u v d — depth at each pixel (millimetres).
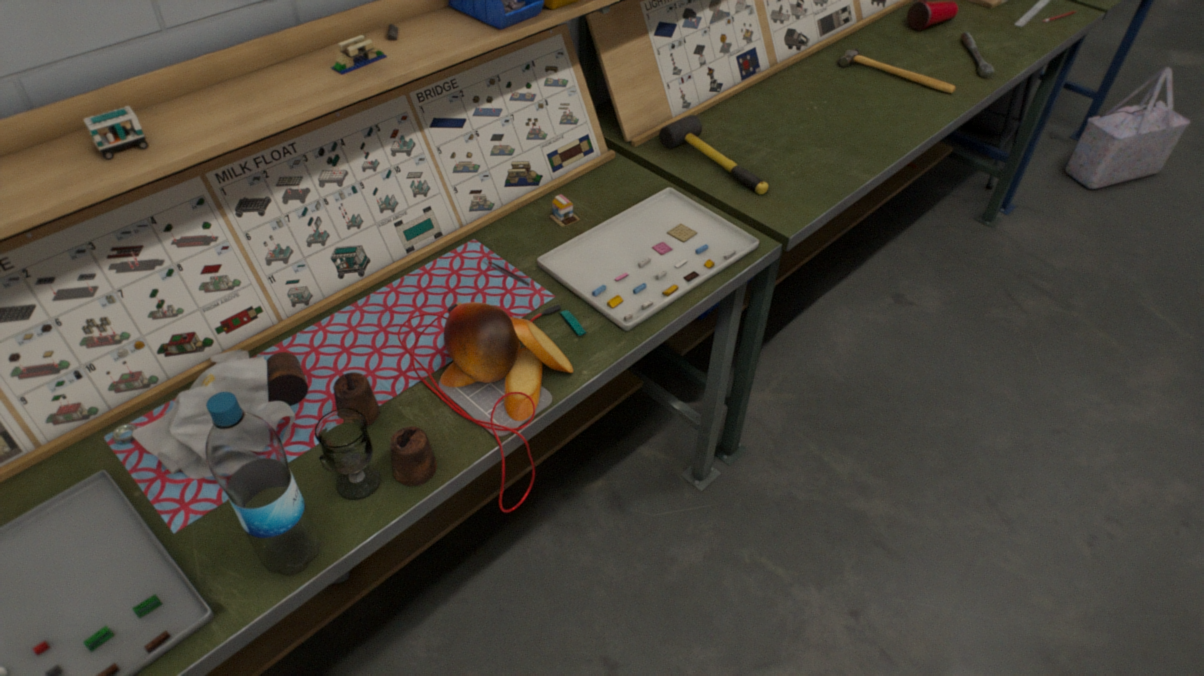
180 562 1188
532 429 1405
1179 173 3638
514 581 2125
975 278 3067
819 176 1964
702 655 2000
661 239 1764
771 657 2002
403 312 1577
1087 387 2685
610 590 2115
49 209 1122
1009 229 3295
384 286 1631
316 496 1276
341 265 1603
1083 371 2737
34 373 1301
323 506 1263
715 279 1679
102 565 1177
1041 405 2622
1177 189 3545
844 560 2200
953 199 3434
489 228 1777
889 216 3332
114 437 1326
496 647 1998
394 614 2050
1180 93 4183
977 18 2656
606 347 1529
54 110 1224
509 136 1814
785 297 2955
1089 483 2408
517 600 2087
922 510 2322
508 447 1378
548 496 2315
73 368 1335
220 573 1178
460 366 1393
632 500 2314
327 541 1220
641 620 2060
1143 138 3391
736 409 2289
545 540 2214
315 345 1507
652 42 2049
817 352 2760
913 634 2056
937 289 3014
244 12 1387
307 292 1567
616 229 1784
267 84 1384
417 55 1477
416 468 1271
